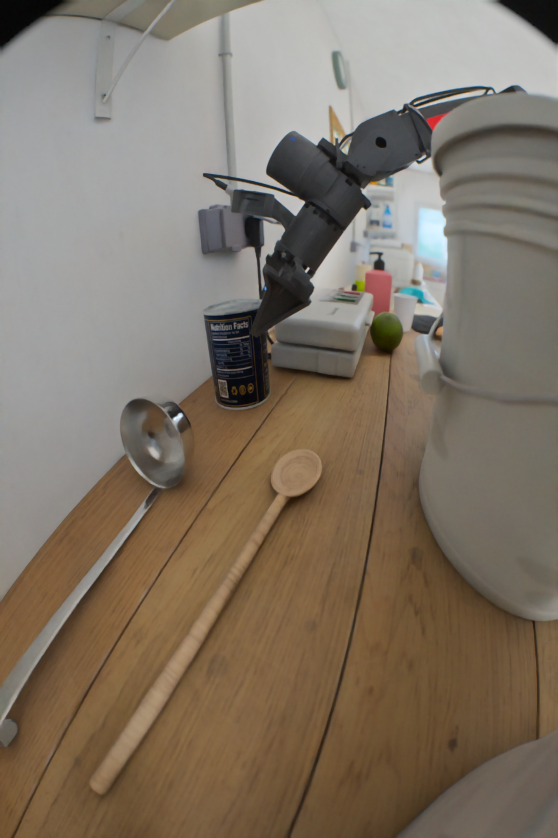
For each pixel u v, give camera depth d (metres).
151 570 0.203
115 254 0.236
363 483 0.262
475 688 0.122
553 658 0.115
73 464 0.254
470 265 0.112
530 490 0.113
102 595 0.184
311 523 0.232
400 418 0.342
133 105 0.149
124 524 0.237
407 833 0.066
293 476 0.267
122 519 0.242
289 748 0.117
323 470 0.278
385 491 0.252
